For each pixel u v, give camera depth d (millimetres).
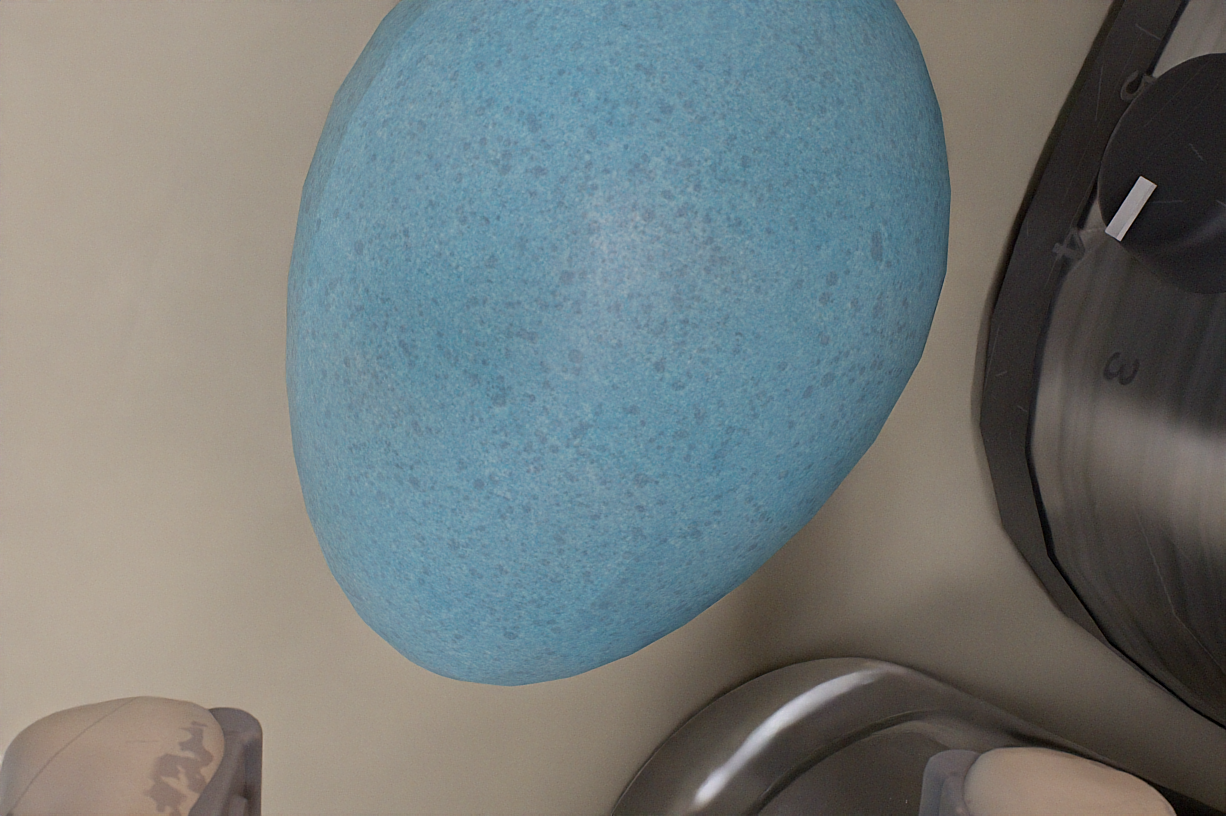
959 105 275
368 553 213
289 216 239
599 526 203
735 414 200
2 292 227
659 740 278
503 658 216
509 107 196
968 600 296
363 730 259
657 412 198
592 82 195
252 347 241
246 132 234
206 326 238
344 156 208
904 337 209
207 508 243
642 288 194
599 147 194
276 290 240
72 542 237
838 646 288
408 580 211
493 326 196
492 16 201
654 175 193
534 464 200
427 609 213
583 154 194
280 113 236
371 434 206
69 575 238
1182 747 321
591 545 204
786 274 197
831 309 200
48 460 233
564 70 196
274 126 236
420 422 202
